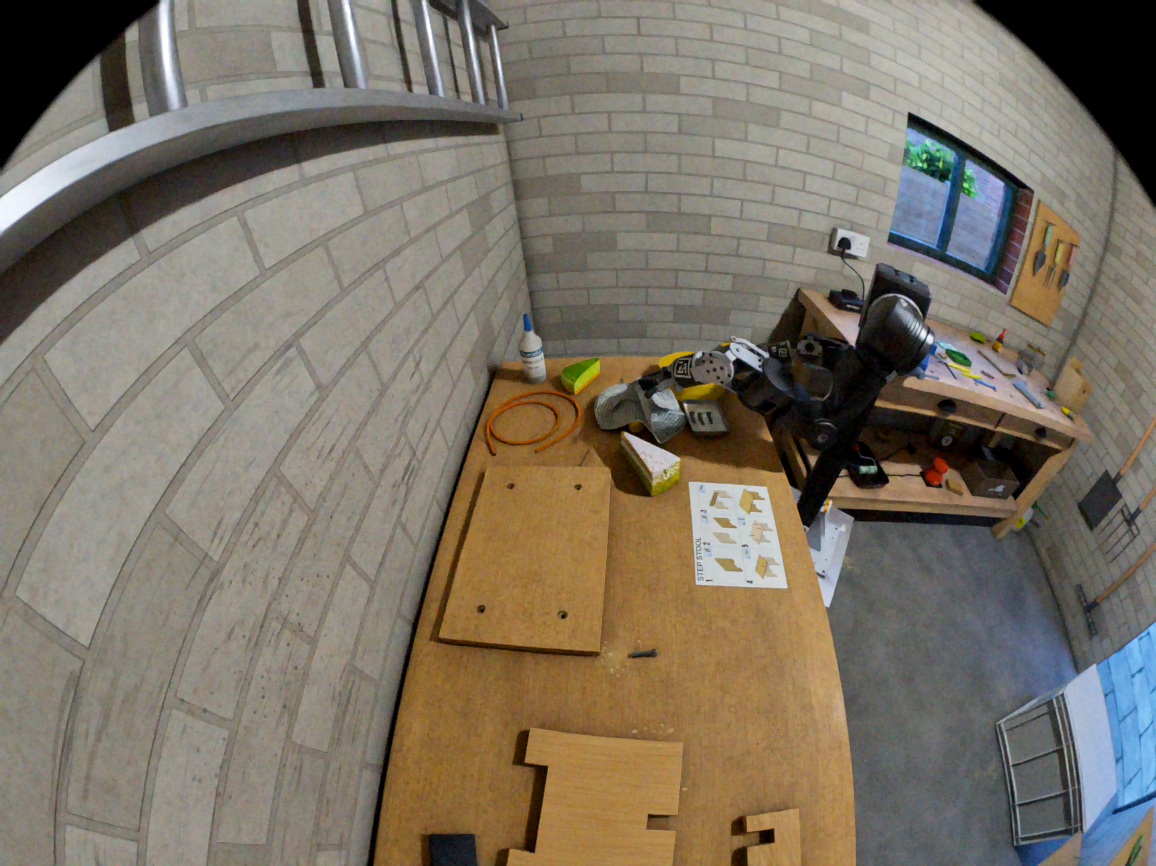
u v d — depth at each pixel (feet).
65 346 0.300
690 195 3.350
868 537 5.167
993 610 4.114
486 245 2.828
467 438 2.767
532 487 2.319
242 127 0.380
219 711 0.782
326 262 1.106
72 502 0.393
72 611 0.389
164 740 0.581
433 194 1.787
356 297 1.337
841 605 4.631
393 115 0.980
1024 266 2.303
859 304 3.516
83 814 0.279
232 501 0.880
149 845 0.424
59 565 0.362
